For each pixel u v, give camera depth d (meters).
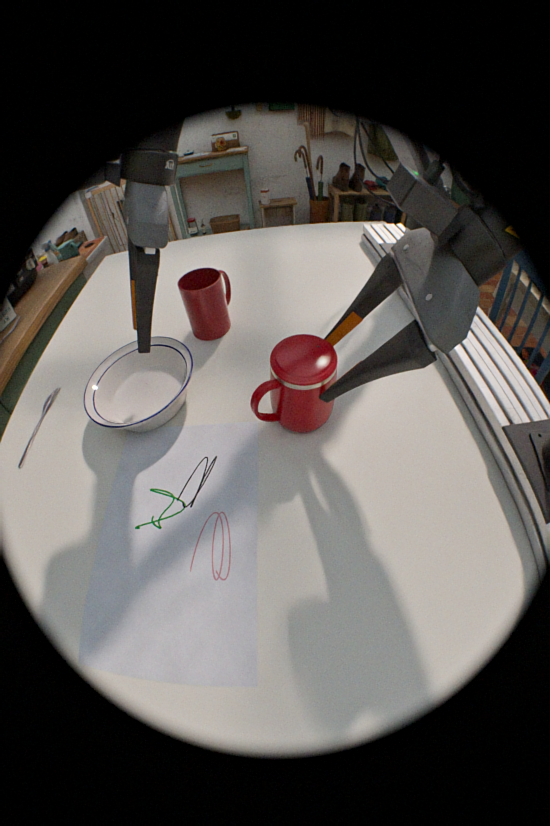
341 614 0.261
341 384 0.287
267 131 1.893
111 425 0.348
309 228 0.786
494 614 0.243
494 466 0.336
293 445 0.372
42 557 0.301
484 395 0.351
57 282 0.648
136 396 0.424
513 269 0.835
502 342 0.410
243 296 0.585
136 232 0.217
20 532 0.318
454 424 0.376
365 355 0.462
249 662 0.242
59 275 0.674
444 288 0.191
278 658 0.243
